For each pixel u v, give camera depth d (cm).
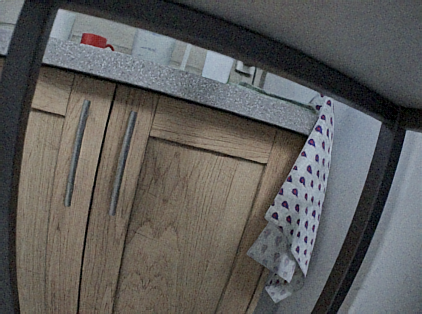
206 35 22.3
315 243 64.3
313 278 61.5
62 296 49.6
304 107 57.6
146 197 51.6
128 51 99.0
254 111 49.0
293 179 50.3
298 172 50.4
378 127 53.9
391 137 31.3
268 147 55.5
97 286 51.3
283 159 56.9
